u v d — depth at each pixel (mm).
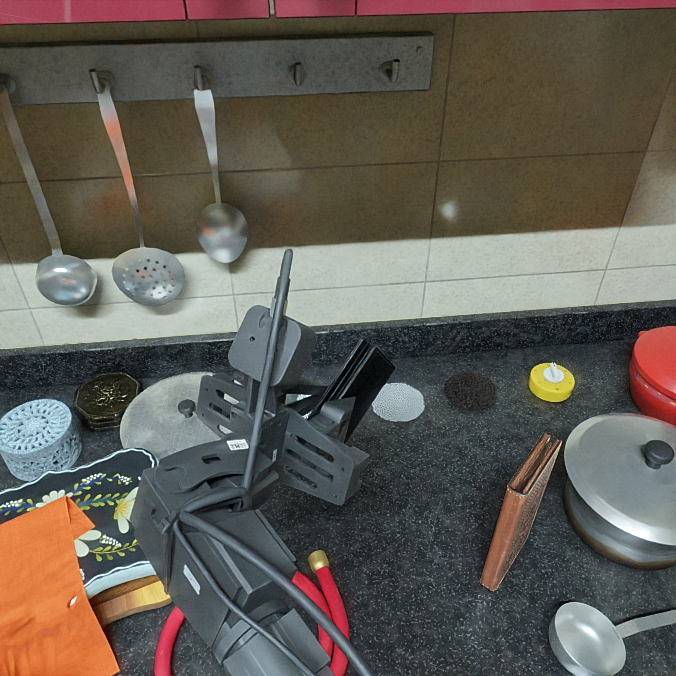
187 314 947
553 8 427
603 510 698
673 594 719
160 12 399
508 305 1016
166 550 344
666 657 664
